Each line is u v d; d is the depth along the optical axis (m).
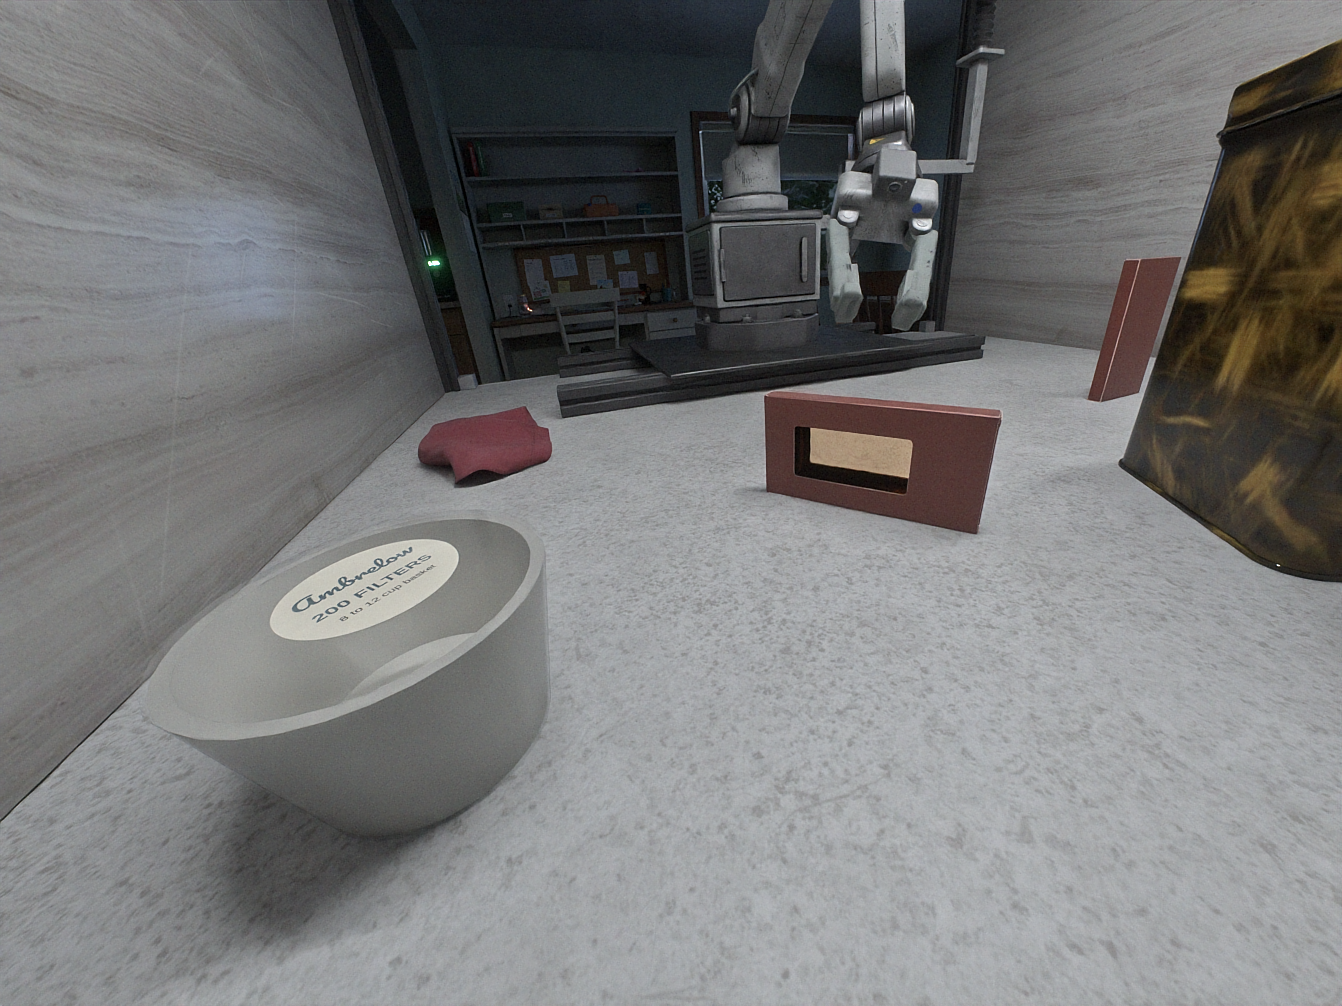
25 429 0.200
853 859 0.141
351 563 0.175
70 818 0.166
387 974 0.122
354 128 0.667
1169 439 0.327
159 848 0.155
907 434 0.304
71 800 0.172
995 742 0.172
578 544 0.331
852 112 3.751
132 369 0.257
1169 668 0.195
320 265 0.499
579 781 0.171
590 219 3.252
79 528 0.214
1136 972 0.112
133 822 0.163
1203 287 0.299
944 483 0.303
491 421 0.546
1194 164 0.661
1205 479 0.294
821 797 0.159
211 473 0.301
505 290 3.463
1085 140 0.791
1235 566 0.253
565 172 3.283
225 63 0.390
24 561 0.190
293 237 0.454
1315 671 0.187
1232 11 0.589
